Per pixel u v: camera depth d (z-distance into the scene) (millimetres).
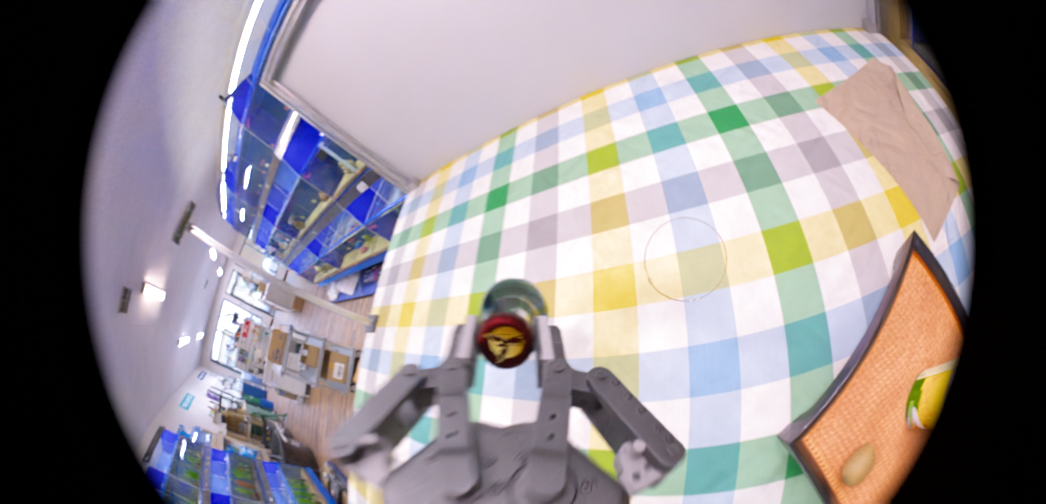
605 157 576
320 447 2183
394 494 58
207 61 839
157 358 1080
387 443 82
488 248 656
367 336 817
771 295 283
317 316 3766
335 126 826
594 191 552
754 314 289
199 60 718
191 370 3133
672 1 443
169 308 1645
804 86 333
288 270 8779
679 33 512
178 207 1471
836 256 230
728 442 230
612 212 505
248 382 4919
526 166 719
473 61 656
